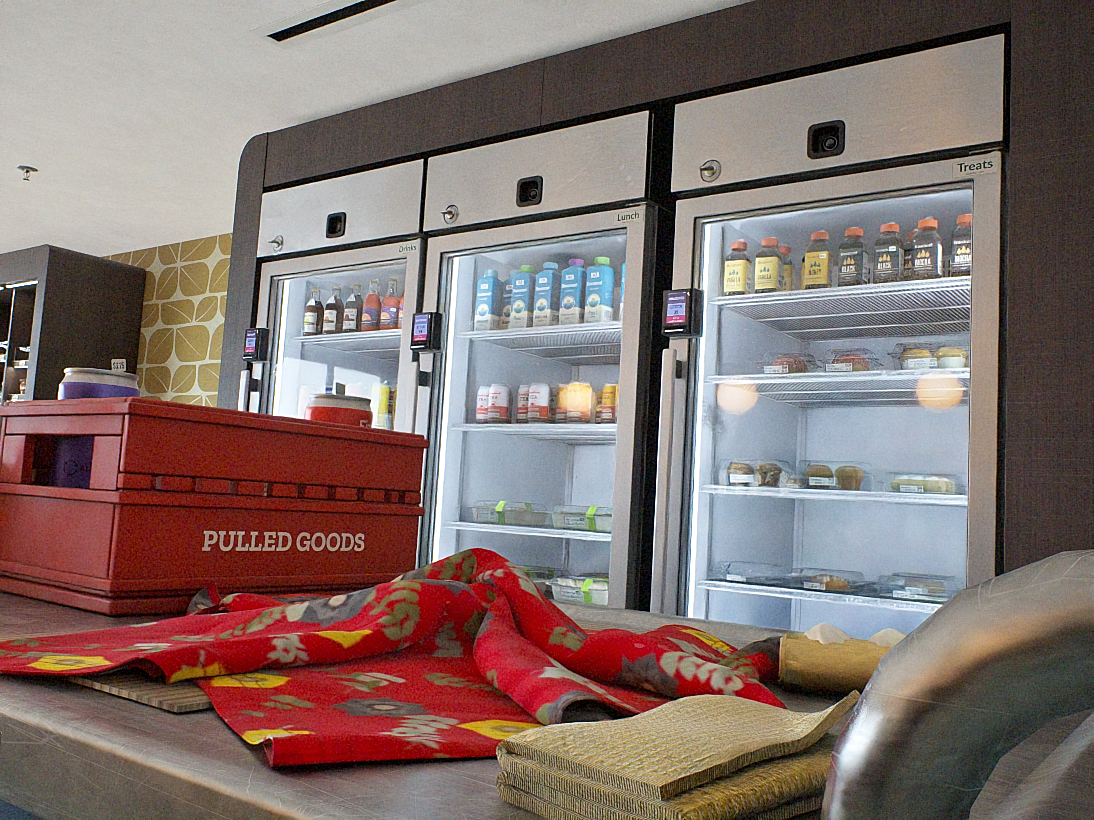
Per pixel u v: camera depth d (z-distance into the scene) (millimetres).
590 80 2639
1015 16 2010
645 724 315
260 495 715
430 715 388
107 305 5268
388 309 3205
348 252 3148
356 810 245
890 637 492
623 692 458
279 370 3394
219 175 4125
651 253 2538
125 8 2714
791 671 491
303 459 745
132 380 756
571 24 2653
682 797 258
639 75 2547
